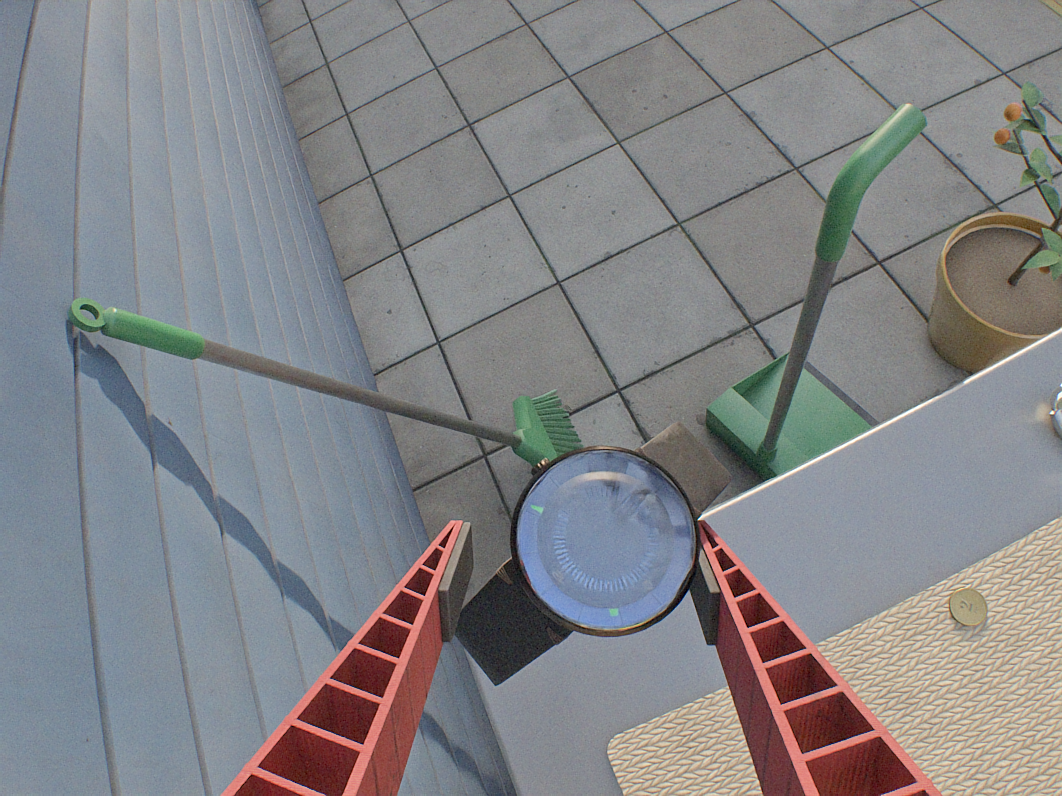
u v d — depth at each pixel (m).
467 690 1.049
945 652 0.366
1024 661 0.352
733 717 0.383
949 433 0.419
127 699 0.392
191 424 0.629
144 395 0.584
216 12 1.553
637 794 0.379
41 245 0.509
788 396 0.846
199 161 0.991
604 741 0.399
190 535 0.544
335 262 1.602
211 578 0.543
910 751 0.351
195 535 0.550
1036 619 0.359
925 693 0.361
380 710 0.092
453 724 0.911
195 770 0.419
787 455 1.080
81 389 0.493
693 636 0.411
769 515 0.429
